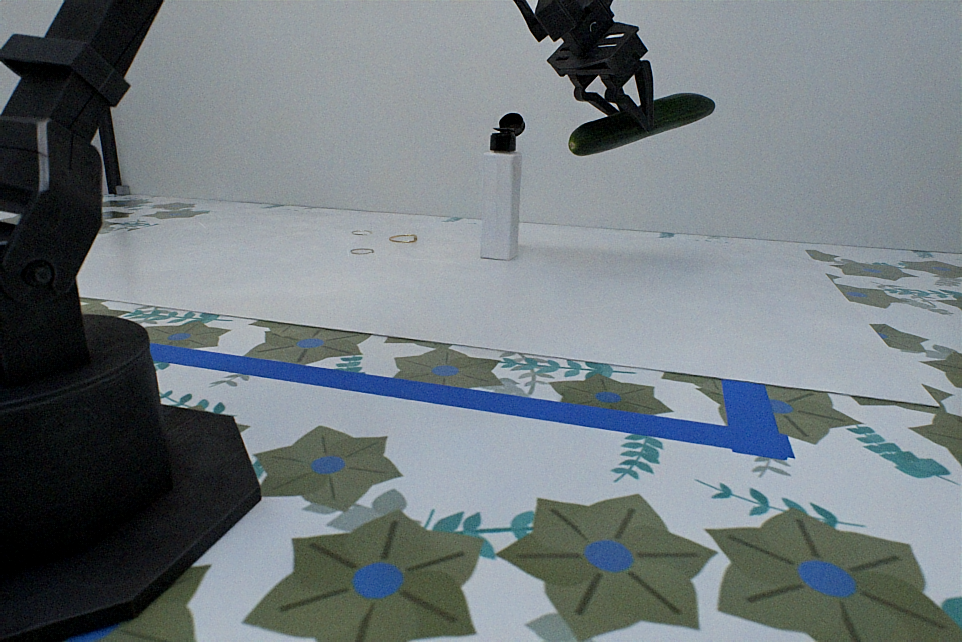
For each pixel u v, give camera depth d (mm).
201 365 498
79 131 290
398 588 274
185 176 1313
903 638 254
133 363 296
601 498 341
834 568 292
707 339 576
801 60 947
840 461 382
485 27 1061
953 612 268
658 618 261
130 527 295
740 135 999
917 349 567
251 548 297
